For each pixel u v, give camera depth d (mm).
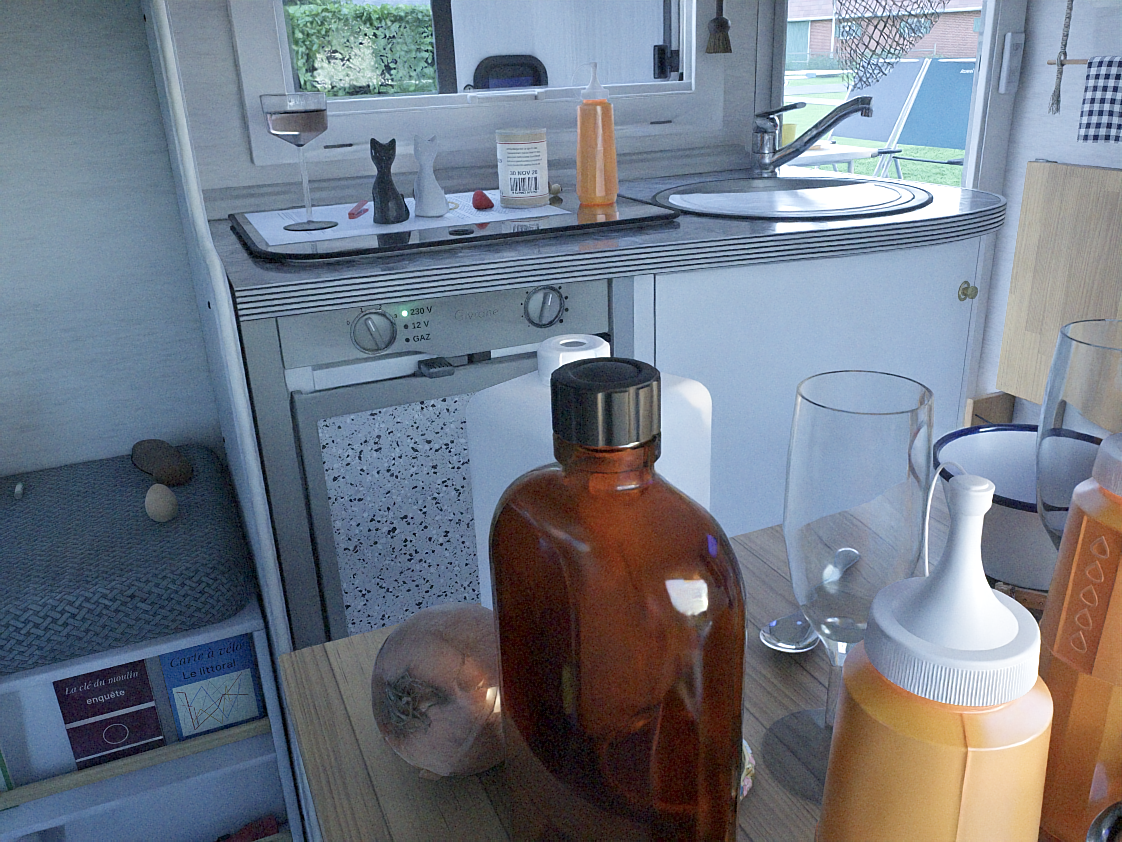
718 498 1353
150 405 1595
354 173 1604
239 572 1237
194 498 1400
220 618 1221
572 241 1210
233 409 1059
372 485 1175
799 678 476
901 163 8989
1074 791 358
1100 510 332
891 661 236
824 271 1268
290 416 1108
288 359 1084
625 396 257
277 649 1180
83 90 1407
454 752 388
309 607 1200
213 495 1417
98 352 1535
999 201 1373
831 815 262
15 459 1538
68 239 1464
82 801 1240
